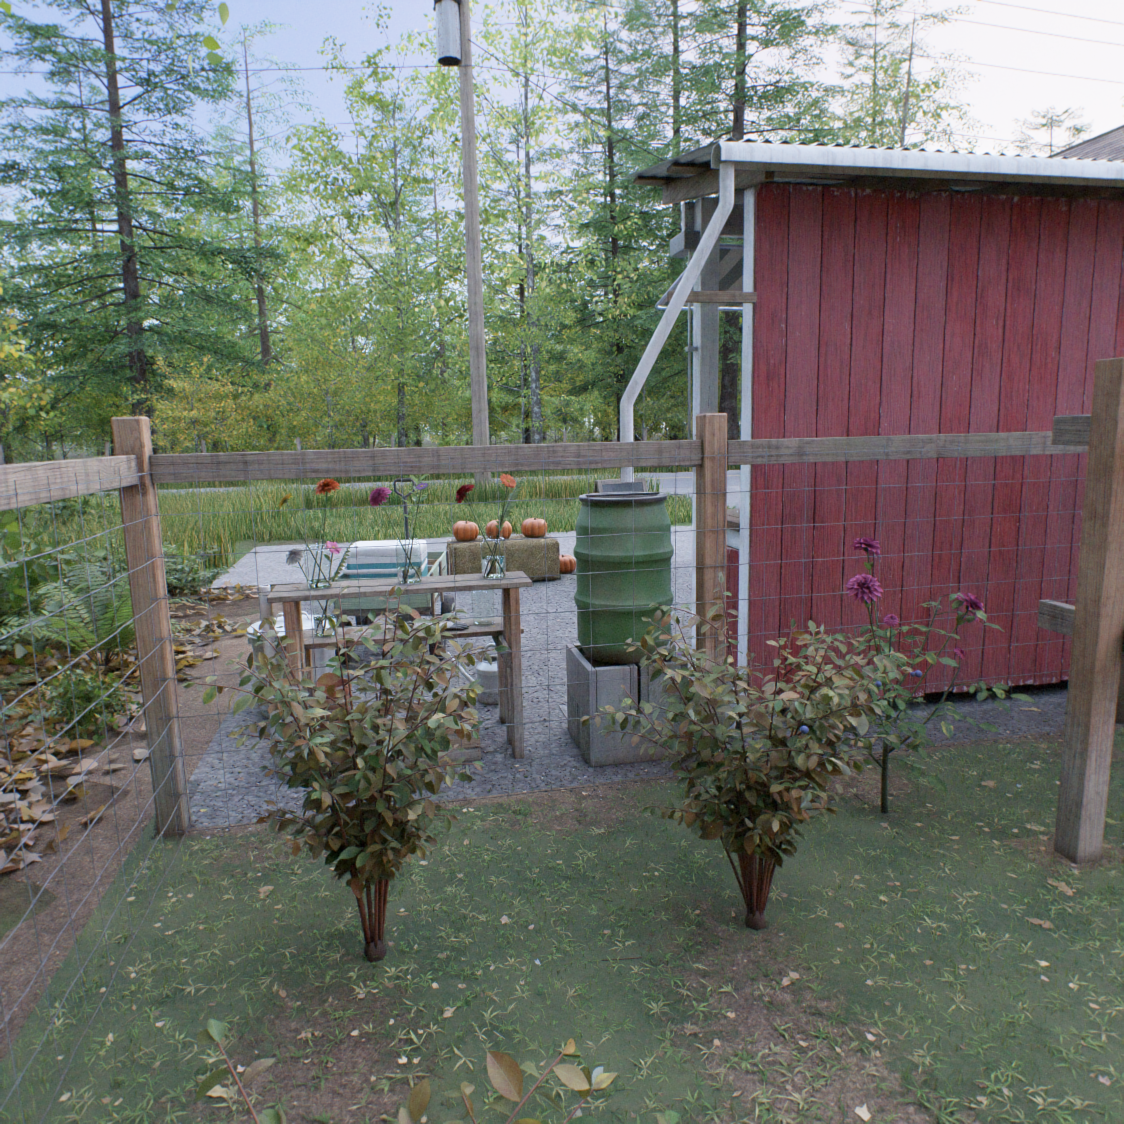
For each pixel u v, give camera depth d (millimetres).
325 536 9970
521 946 1954
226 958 1931
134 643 4841
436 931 2021
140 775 3008
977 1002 1725
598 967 1871
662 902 2123
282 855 2410
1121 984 1766
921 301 3184
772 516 3197
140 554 2382
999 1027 1651
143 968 1895
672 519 10673
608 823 2563
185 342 27037
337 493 13191
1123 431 2063
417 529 10038
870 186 3379
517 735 3064
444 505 12635
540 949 1941
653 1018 1707
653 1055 1597
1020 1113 1443
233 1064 1604
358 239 41909
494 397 25685
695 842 2427
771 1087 1519
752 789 1822
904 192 3098
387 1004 1763
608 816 2609
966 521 3383
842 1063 1572
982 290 3231
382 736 1555
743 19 23789
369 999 1780
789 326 3088
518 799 2745
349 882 1861
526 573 6651
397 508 12136
